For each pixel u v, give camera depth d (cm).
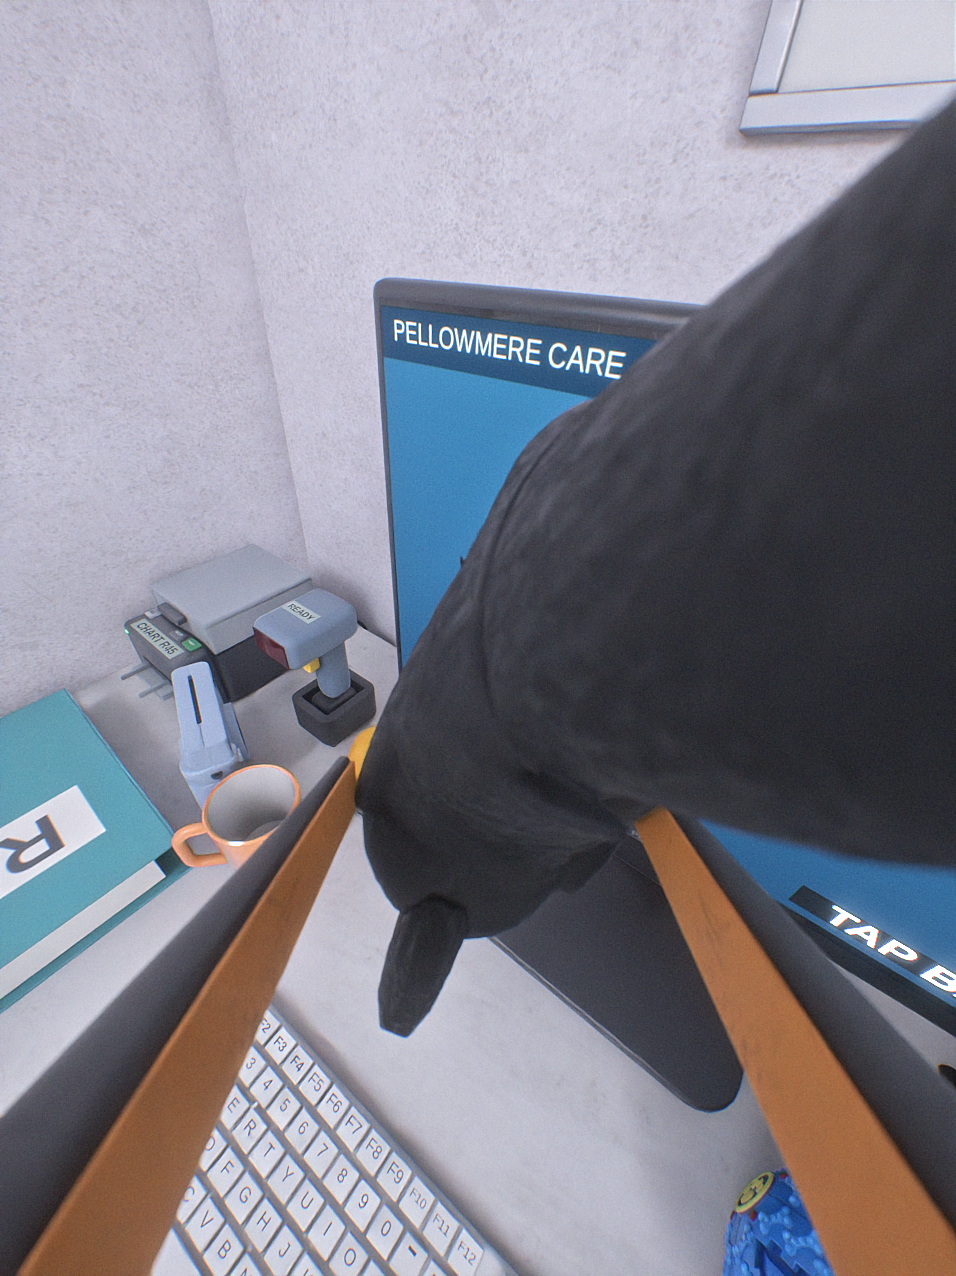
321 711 58.7
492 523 8.2
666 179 32.8
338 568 82.6
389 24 38.3
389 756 10.2
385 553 72.5
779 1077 5.8
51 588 57.8
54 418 51.5
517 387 25.1
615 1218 30.6
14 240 43.8
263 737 60.0
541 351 23.4
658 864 10.1
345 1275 27.4
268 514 77.1
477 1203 30.9
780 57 26.3
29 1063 35.2
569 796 6.1
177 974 5.8
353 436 64.5
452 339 26.1
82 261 48.1
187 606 58.2
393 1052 36.8
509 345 24.3
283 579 63.6
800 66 26.4
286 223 54.4
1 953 36.4
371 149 44.3
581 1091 35.4
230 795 45.3
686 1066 35.5
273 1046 35.5
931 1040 38.3
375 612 82.0
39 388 49.6
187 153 50.9
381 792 11.2
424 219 44.5
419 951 10.2
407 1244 28.4
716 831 31.3
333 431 66.5
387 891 11.2
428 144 41.1
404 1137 33.2
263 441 71.4
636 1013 38.0
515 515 6.6
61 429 52.4
